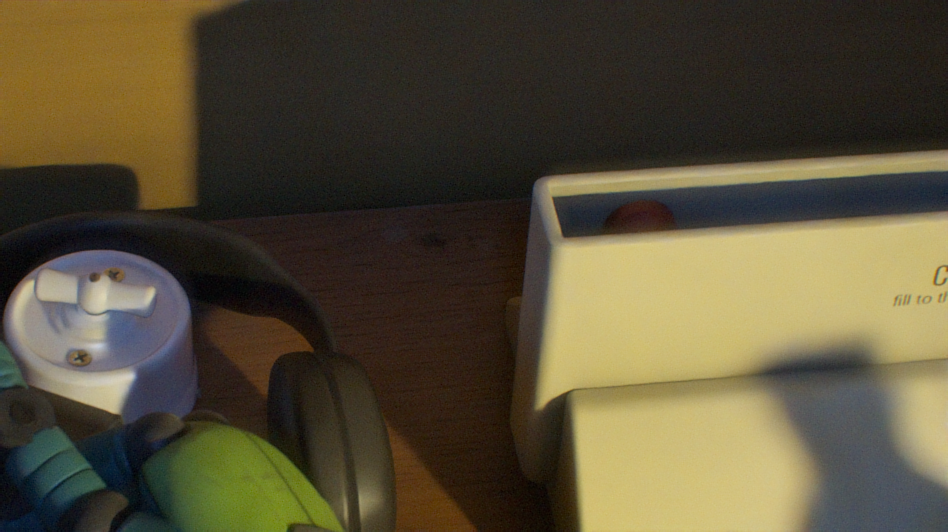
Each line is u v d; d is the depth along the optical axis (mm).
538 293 799
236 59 925
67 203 965
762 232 780
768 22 943
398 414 893
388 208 969
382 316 927
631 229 799
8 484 656
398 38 927
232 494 624
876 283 803
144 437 634
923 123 991
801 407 822
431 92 948
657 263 784
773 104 974
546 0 923
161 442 633
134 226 912
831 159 805
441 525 858
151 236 913
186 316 866
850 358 828
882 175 809
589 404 816
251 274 901
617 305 795
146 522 621
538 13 927
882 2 943
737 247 783
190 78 928
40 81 920
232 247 901
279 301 899
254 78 932
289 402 801
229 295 914
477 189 987
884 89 975
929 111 987
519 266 947
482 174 982
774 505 822
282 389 809
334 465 788
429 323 925
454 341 919
